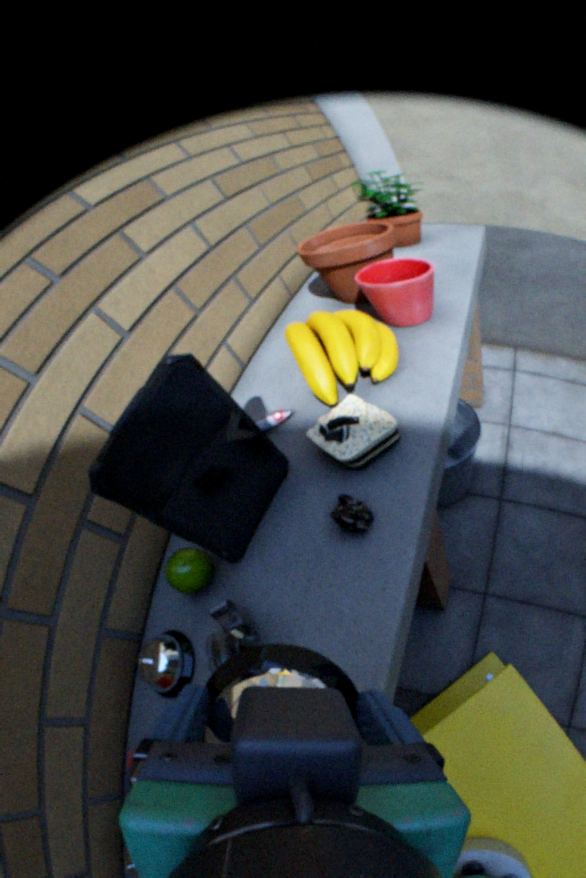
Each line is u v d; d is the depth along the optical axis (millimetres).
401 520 374
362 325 331
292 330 331
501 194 315
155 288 226
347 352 330
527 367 1017
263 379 443
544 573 978
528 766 418
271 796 70
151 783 72
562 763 409
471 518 1037
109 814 423
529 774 417
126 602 413
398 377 390
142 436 220
